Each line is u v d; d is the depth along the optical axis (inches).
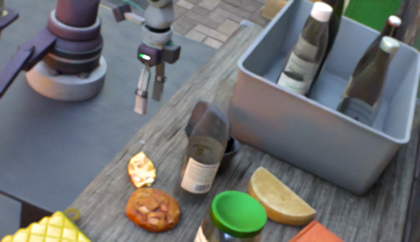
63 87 47.48
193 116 42.69
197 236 34.92
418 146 61.82
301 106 44.17
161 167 43.04
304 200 44.57
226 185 43.48
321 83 59.24
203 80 53.85
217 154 38.49
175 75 56.04
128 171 41.51
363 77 46.00
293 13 59.47
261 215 33.97
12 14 33.47
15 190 39.17
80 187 41.23
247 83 44.83
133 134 47.48
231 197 34.48
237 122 47.13
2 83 38.63
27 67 42.85
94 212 37.77
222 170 44.15
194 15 139.98
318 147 45.58
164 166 43.22
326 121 44.07
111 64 54.53
